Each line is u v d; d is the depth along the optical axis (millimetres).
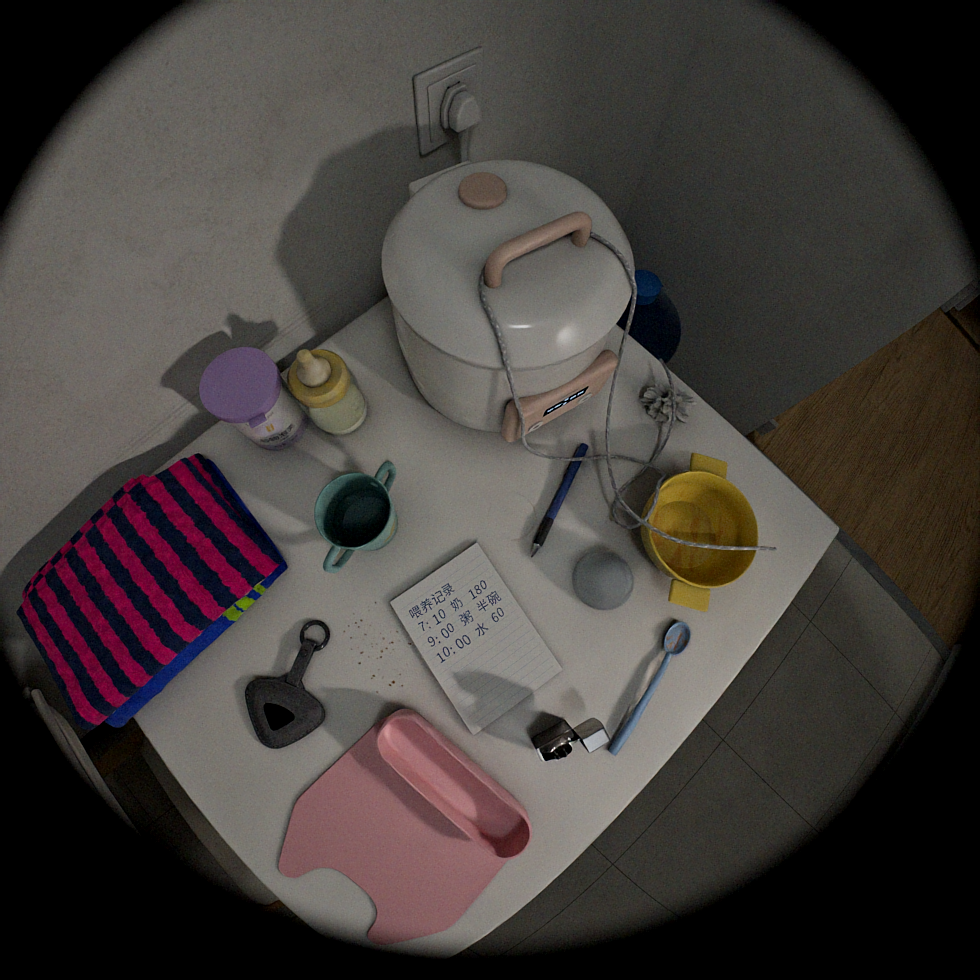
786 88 602
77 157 243
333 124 369
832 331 822
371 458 503
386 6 316
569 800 396
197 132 294
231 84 285
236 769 393
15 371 307
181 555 415
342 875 365
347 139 391
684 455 516
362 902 356
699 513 488
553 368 367
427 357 386
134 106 248
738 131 711
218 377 412
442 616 444
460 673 427
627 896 908
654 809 984
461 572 459
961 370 1443
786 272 821
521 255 345
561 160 669
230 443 503
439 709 421
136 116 254
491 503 490
